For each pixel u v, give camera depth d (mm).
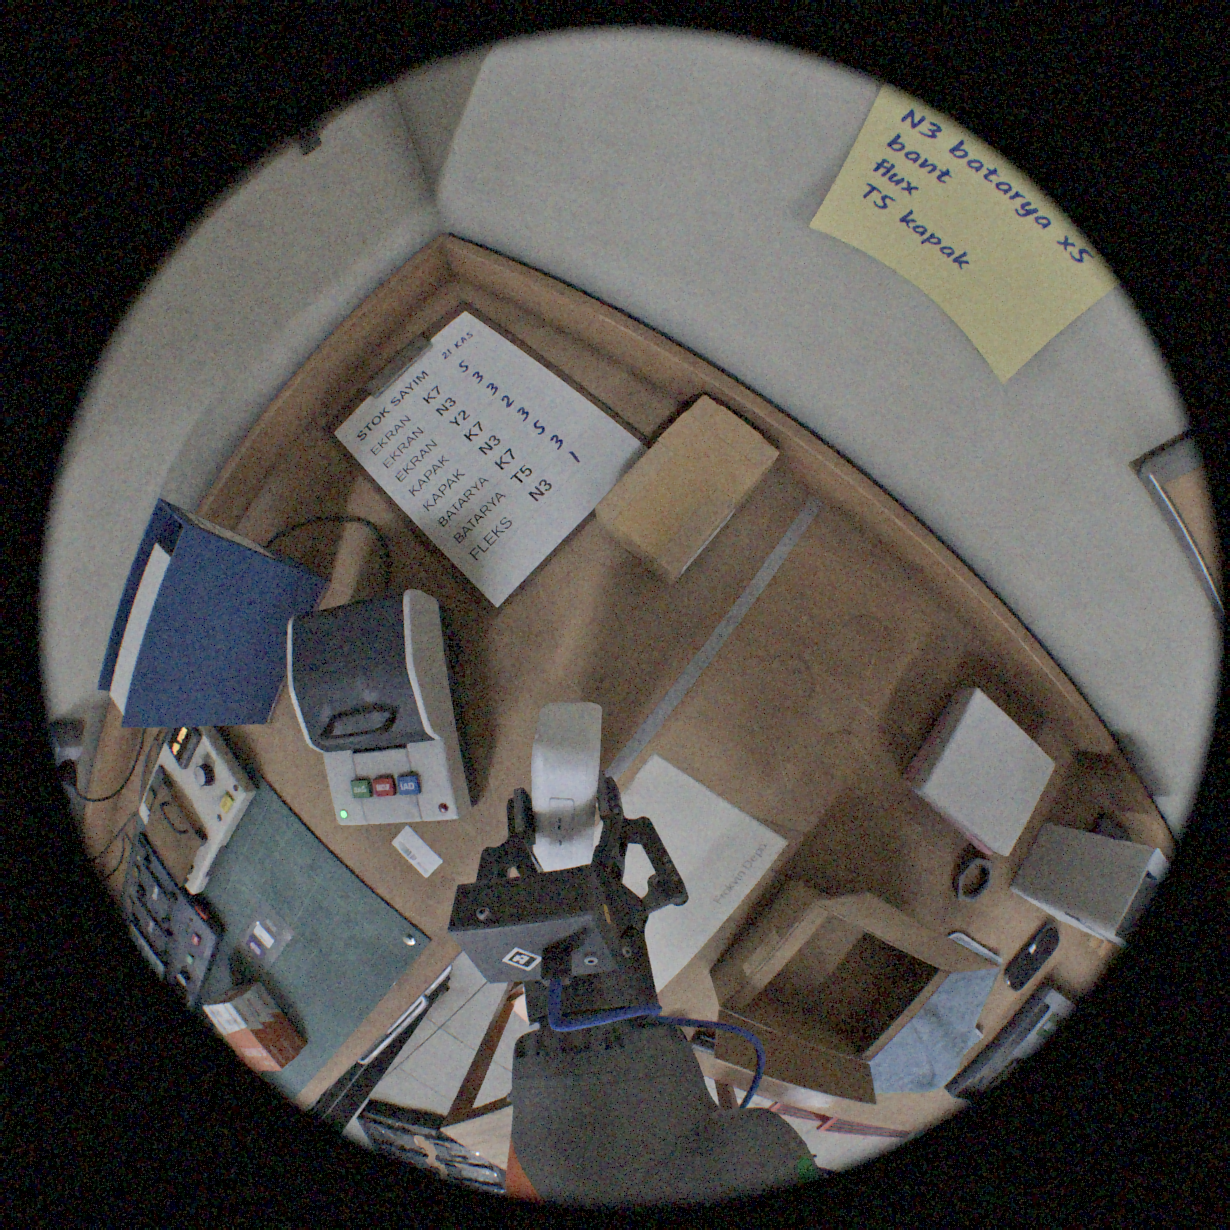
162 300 251
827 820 479
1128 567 266
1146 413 168
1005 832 420
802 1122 1124
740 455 461
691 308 422
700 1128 153
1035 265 162
